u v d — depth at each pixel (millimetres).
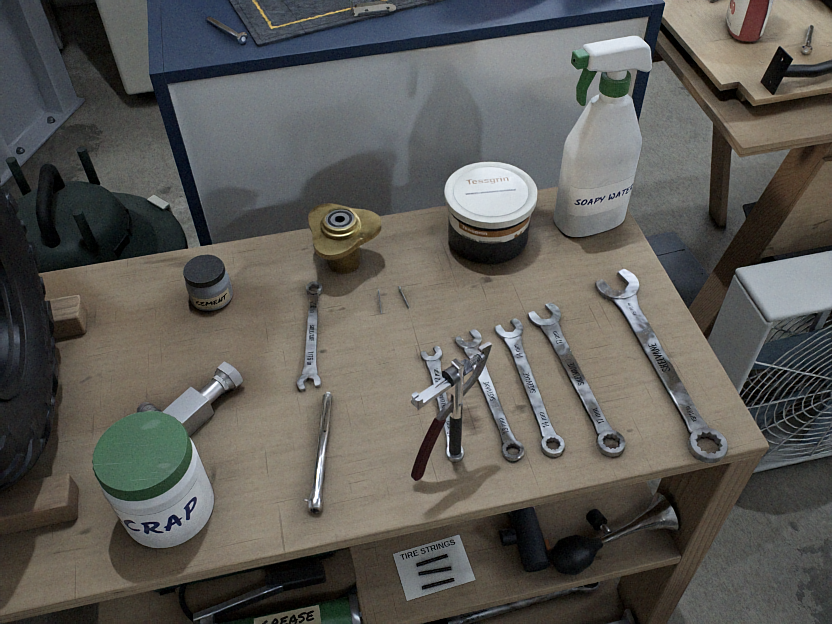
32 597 771
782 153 2361
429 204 1329
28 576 784
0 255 838
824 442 1695
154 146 2434
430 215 1108
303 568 1316
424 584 1029
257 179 1215
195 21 1123
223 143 1155
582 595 1321
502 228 996
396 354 953
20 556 798
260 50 1072
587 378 926
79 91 2629
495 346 958
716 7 1393
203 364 948
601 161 981
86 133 2482
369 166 1244
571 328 974
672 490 1039
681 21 1365
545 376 929
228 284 996
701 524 982
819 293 1284
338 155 1216
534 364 940
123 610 1318
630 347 954
